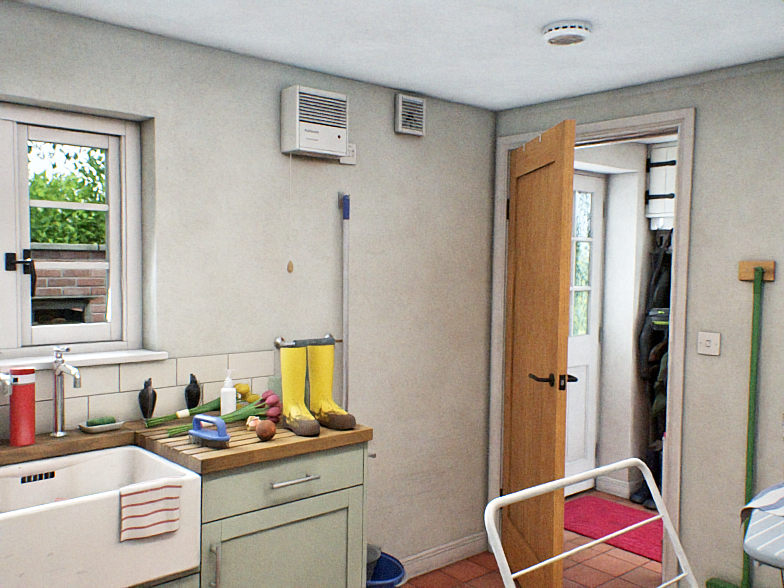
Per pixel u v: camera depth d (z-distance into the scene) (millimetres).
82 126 2471
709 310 2897
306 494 2307
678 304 2970
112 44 2412
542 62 2755
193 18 2321
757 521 1693
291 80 2864
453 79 3022
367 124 3124
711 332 2894
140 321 2637
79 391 2398
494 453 3712
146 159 2576
